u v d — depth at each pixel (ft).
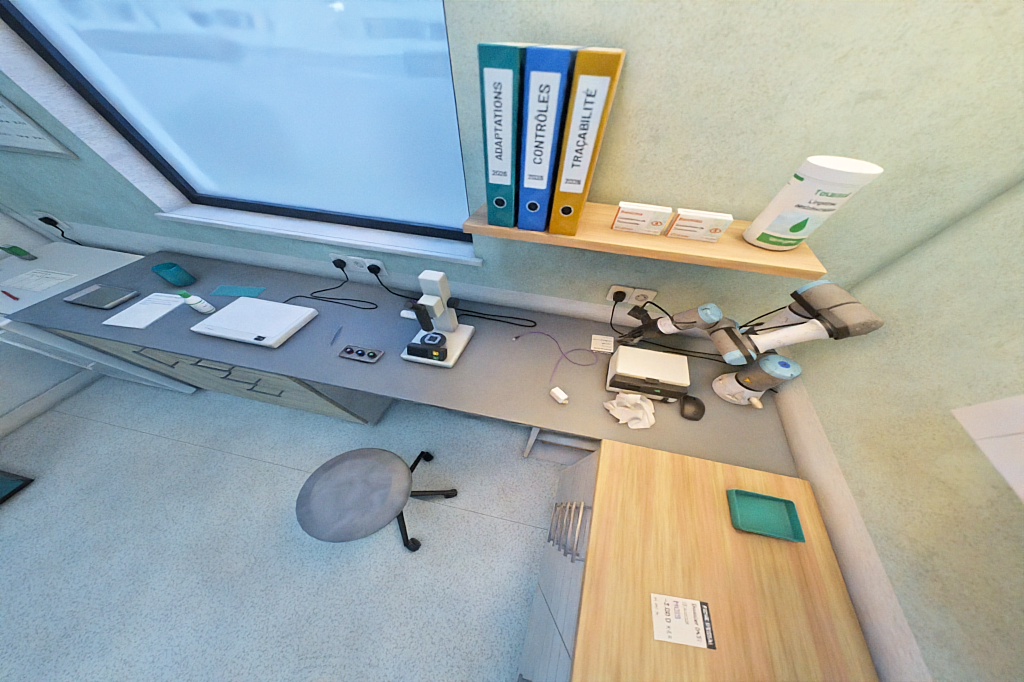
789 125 1.736
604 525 2.107
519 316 3.711
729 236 2.067
